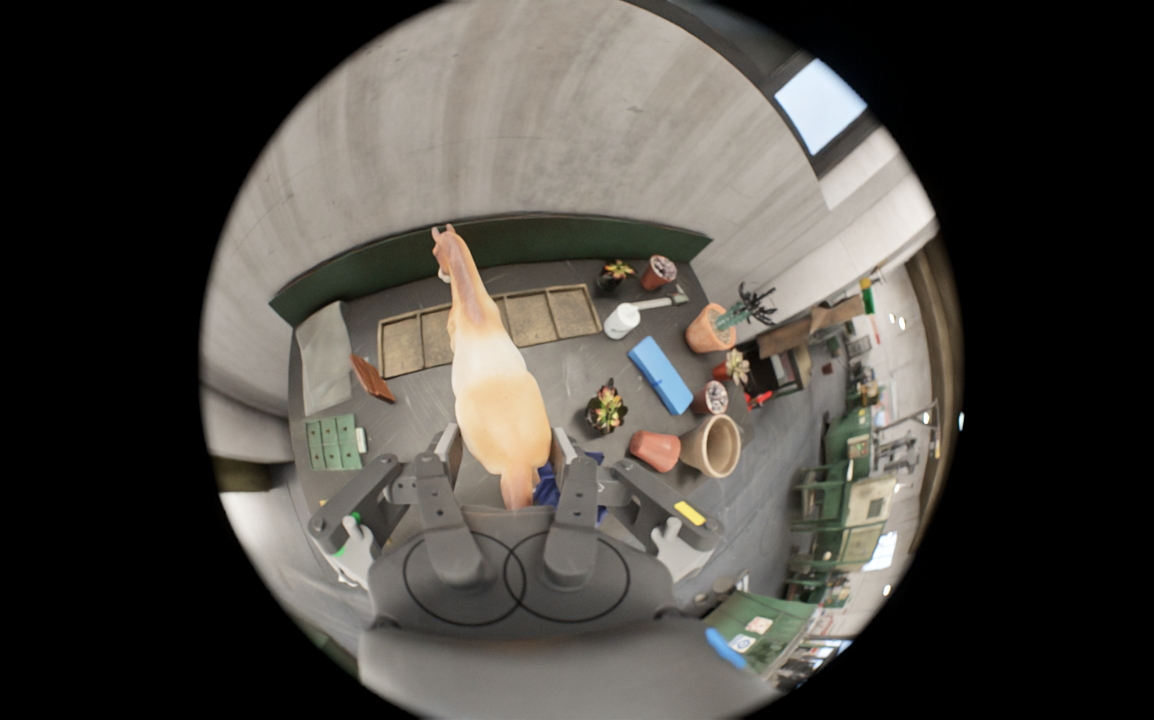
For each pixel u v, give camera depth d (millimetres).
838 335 5588
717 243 607
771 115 129
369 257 251
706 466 343
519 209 340
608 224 414
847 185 224
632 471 96
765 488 1581
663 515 71
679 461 440
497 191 287
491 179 261
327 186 97
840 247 565
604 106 180
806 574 1199
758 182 336
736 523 1369
